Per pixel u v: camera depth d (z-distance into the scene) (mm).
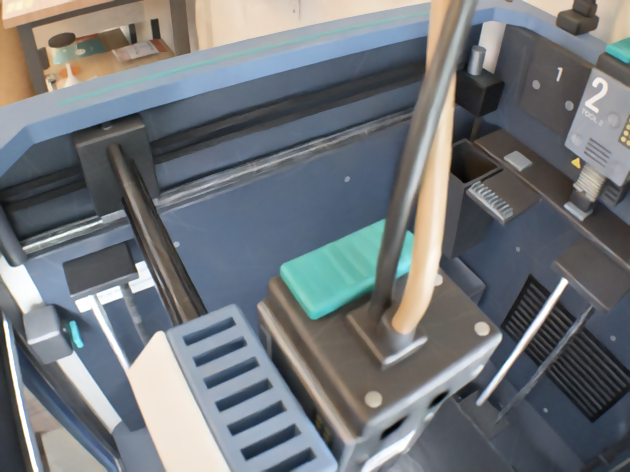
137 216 230
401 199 99
